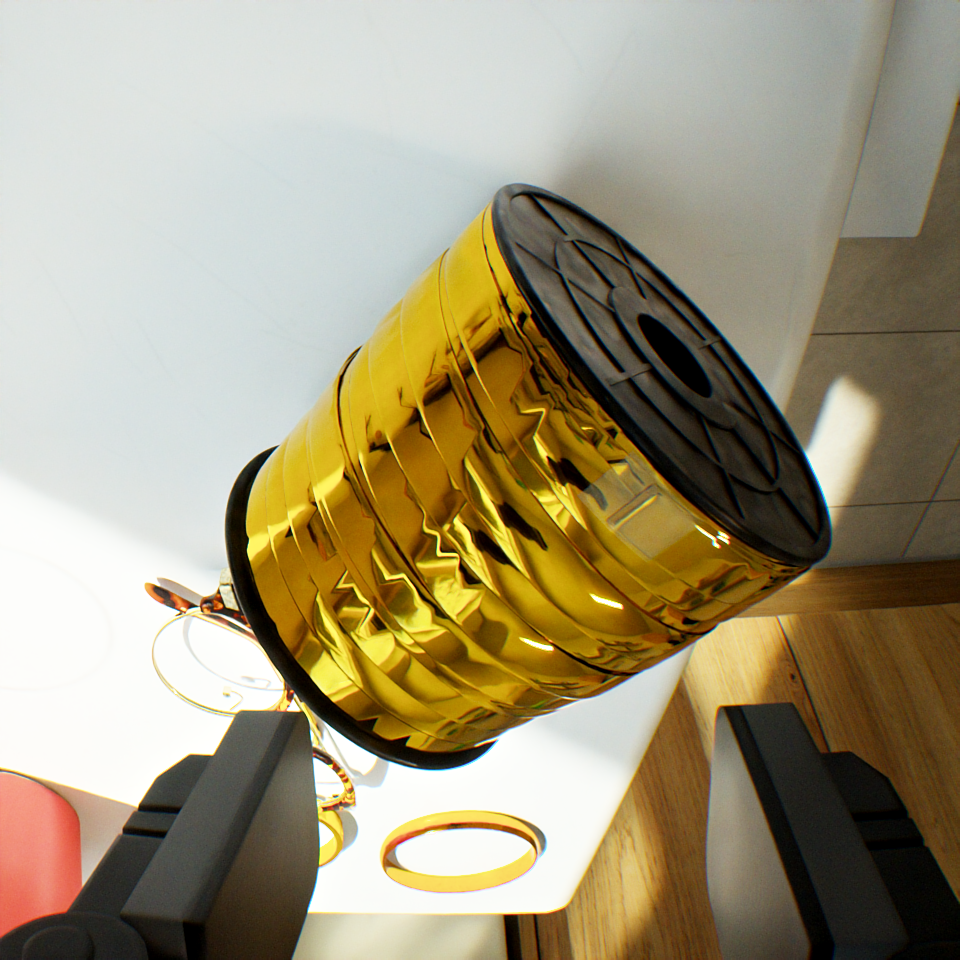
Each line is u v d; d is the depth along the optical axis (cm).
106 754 36.3
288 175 20.4
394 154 19.7
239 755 8.8
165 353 23.9
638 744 31.7
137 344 23.9
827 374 114.4
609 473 13.5
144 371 24.4
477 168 19.6
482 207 20.1
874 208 20.0
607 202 19.5
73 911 6.7
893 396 114.4
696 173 18.7
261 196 20.8
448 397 15.5
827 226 18.9
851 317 108.5
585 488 13.8
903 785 98.4
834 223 18.9
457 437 15.3
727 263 19.8
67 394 25.2
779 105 17.4
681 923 93.7
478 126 19.0
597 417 13.5
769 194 18.6
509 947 101.9
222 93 19.5
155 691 33.1
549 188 19.6
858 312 107.9
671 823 103.5
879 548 131.6
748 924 6.5
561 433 13.8
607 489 13.6
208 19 18.6
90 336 23.9
